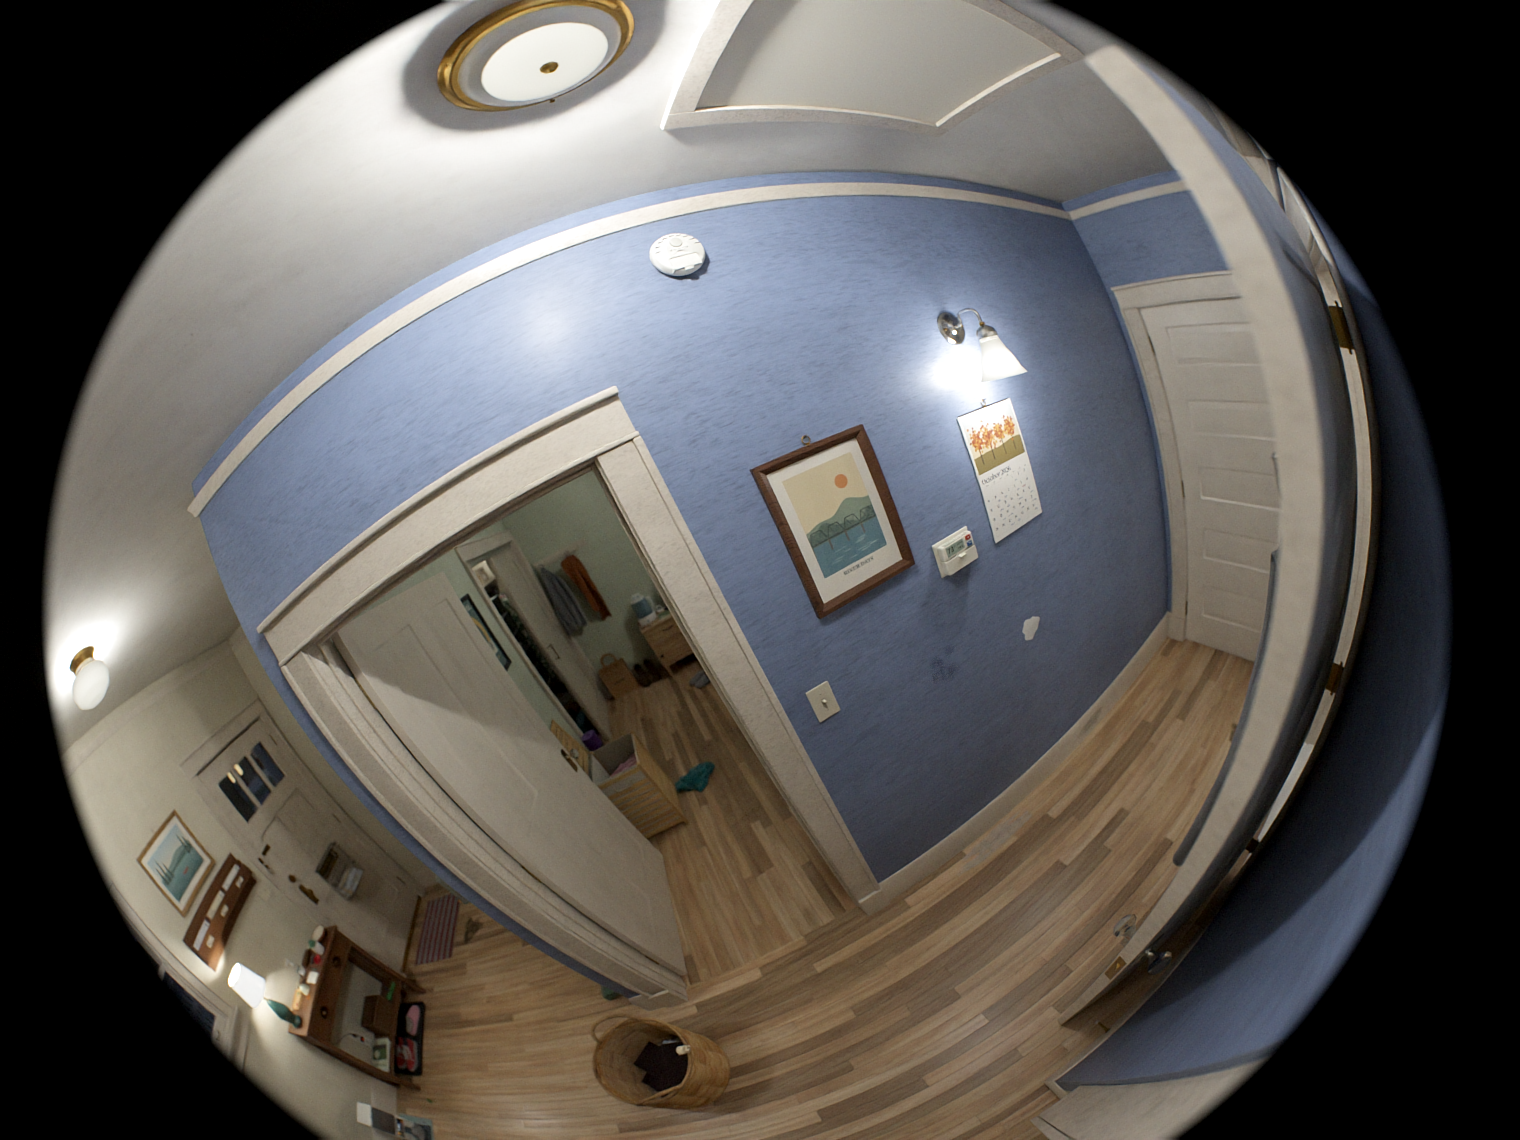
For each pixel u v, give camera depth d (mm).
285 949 908
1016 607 1415
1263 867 392
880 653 1258
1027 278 1142
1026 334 1188
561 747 2038
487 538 3243
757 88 405
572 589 4538
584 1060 1139
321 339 566
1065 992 833
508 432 833
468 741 1304
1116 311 1340
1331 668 371
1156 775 1394
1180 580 1798
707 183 781
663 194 763
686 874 2211
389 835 2498
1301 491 100
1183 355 1144
